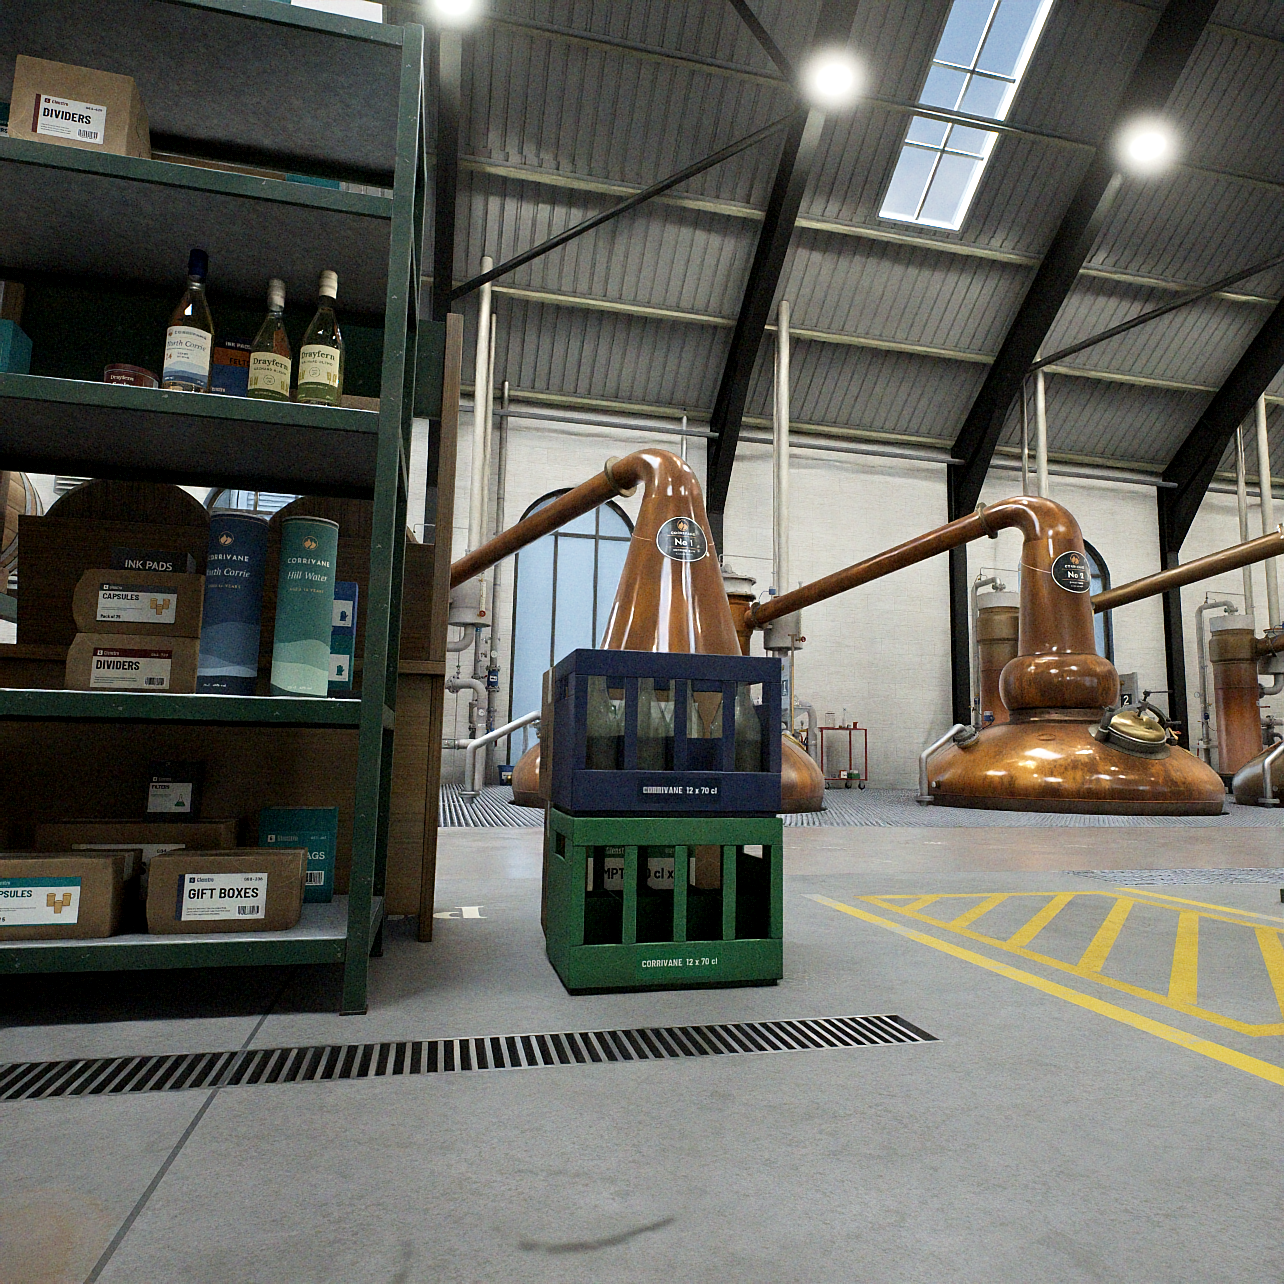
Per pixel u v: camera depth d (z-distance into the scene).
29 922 1.354
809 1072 1.189
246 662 1.527
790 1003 1.523
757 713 1.810
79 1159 0.900
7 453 1.762
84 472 1.810
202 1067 1.166
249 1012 1.411
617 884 1.943
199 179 1.511
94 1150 0.920
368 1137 0.964
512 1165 0.905
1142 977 1.757
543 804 6.863
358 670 1.971
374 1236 0.768
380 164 2.002
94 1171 0.875
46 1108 1.024
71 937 1.368
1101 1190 0.875
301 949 1.404
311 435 1.629
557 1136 0.975
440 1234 0.773
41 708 1.358
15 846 1.790
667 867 1.968
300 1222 0.788
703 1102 1.079
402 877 1.958
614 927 1.671
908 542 9.928
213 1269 0.714
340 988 1.564
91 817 1.693
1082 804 7.444
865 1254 0.754
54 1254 0.731
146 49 1.684
